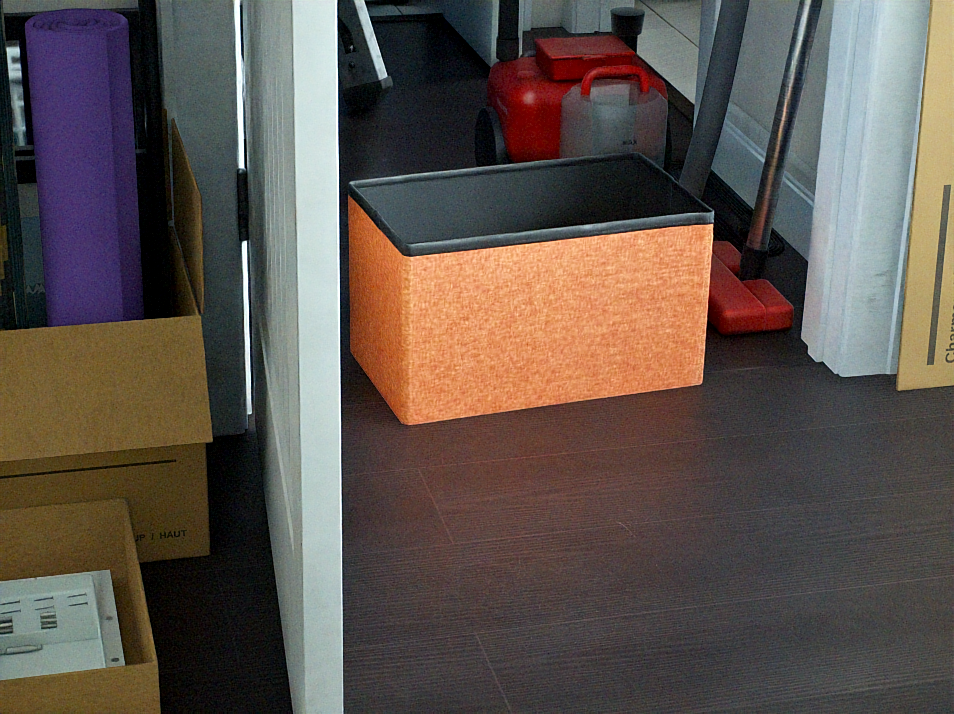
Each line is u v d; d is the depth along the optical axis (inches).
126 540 85.74
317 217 62.35
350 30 146.33
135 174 83.55
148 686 74.90
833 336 108.27
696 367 106.38
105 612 83.08
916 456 99.97
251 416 102.40
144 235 92.16
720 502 95.23
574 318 102.61
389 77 147.39
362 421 102.16
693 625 85.34
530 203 110.06
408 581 88.10
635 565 89.76
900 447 100.83
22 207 90.85
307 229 62.46
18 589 83.60
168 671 81.35
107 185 81.77
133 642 82.88
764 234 115.64
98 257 82.90
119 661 79.82
